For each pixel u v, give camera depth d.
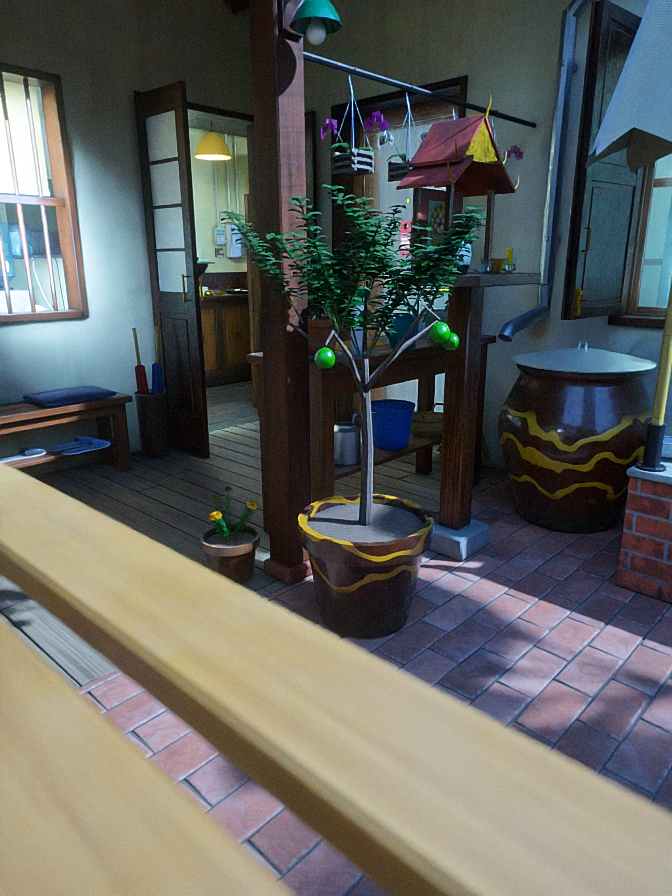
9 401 3.473
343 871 1.285
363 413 1.997
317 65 4.027
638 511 2.275
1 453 3.494
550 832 0.126
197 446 3.952
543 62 3.100
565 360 2.691
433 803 0.133
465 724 0.155
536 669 1.907
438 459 3.910
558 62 2.931
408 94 3.620
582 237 2.674
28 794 0.136
